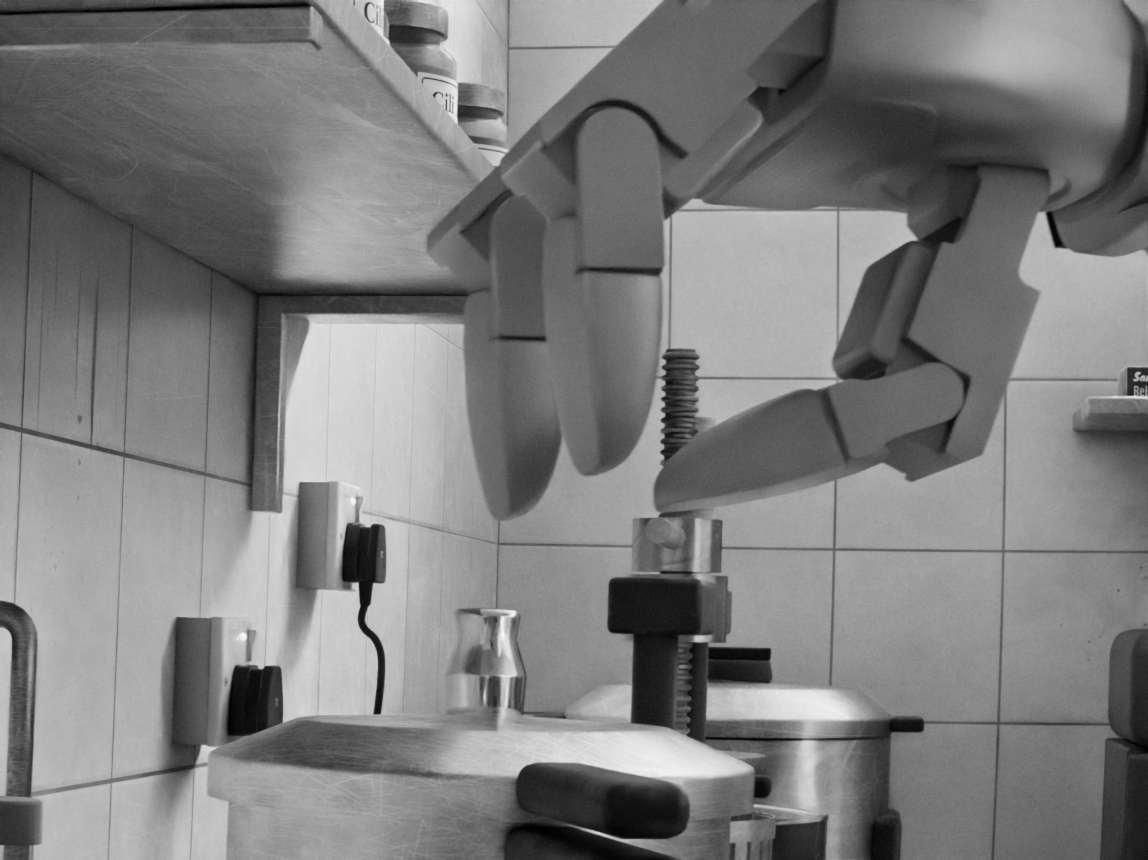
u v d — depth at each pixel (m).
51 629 1.508
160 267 1.723
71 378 1.542
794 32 0.446
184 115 1.279
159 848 1.728
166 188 1.500
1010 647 2.957
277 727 1.128
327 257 1.756
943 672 2.978
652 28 0.440
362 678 2.371
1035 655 2.947
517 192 0.458
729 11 0.442
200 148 1.367
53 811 1.512
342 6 1.089
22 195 1.457
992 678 2.959
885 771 2.149
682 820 0.886
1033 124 0.455
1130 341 2.956
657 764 1.041
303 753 1.066
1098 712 2.916
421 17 1.652
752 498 0.465
